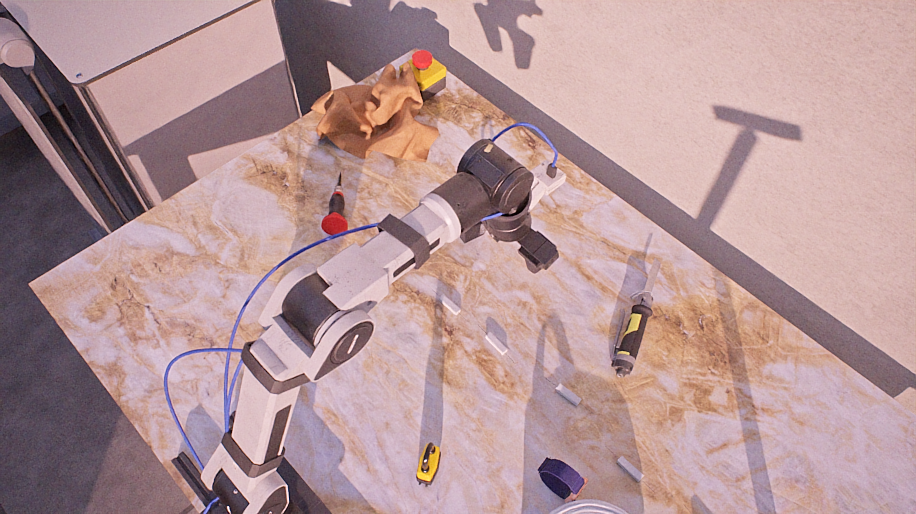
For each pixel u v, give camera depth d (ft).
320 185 4.261
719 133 3.782
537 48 4.446
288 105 5.658
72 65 4.319
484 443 3.409
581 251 4.042
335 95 4.335
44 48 4.396
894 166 3.161
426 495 3.266
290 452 3.361
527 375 3.610
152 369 3.577
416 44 5.445
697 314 3.833
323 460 3.344
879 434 3.484
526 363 3.647
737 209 4.016
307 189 4.241
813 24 3.044
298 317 2.280
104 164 6.267
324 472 3.313
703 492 3.306
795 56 3.194
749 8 3.219
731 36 3.374
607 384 3.594
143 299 3.798
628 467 3.333
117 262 3.923
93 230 6.065
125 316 3.739
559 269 3.971
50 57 4.353
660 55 3.759
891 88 2.962
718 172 3.953
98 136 5.304
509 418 3.481
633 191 4.593
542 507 3.250
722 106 3.660
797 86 3.276
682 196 4.283
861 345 3.943
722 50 3.458
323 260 3.965
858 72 3.025
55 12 4.587
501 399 3.535
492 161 2.564
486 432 3.439
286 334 2.296
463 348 3.685
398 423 3.453
